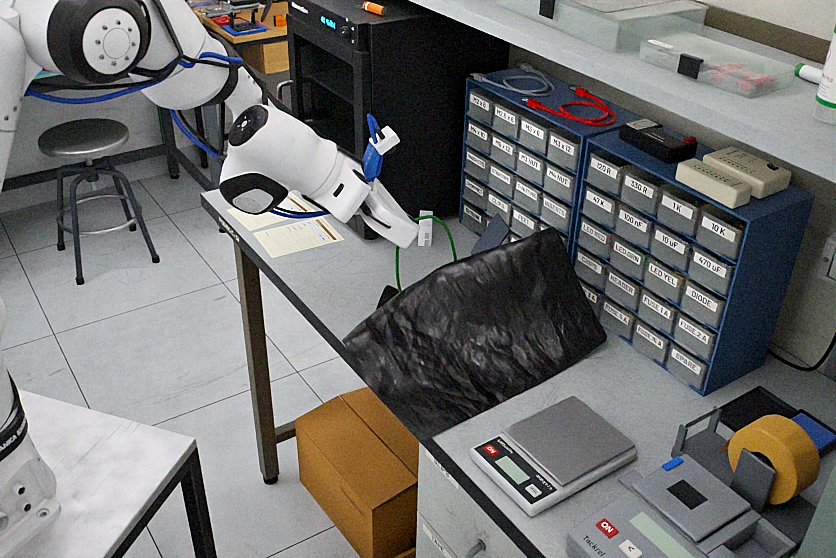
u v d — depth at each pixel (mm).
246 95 1199
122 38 855
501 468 1088
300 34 1569
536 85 1493
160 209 3496
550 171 1398
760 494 1015
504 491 1084
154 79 970
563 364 1298
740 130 922
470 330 1293
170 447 1170
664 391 1256
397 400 1225
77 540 1029
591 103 1410
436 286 1286
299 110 1681
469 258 1299
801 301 1304
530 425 1146
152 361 2648
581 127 1334
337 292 1466
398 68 1450
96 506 1076
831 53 889
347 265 1541
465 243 1615
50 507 1060
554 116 1371
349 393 2180
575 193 1361
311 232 1640
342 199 1172
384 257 1567
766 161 1175
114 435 1187
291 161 1150
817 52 1099
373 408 2137
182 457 1158
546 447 1111
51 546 1020
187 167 3483
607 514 991
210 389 2540
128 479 1117
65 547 1020
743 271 1134
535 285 1293
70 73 858
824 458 1140
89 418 1216
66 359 2648
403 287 1483
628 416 1208
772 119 926
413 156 1561
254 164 1157
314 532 2089
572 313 1312
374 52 1408
